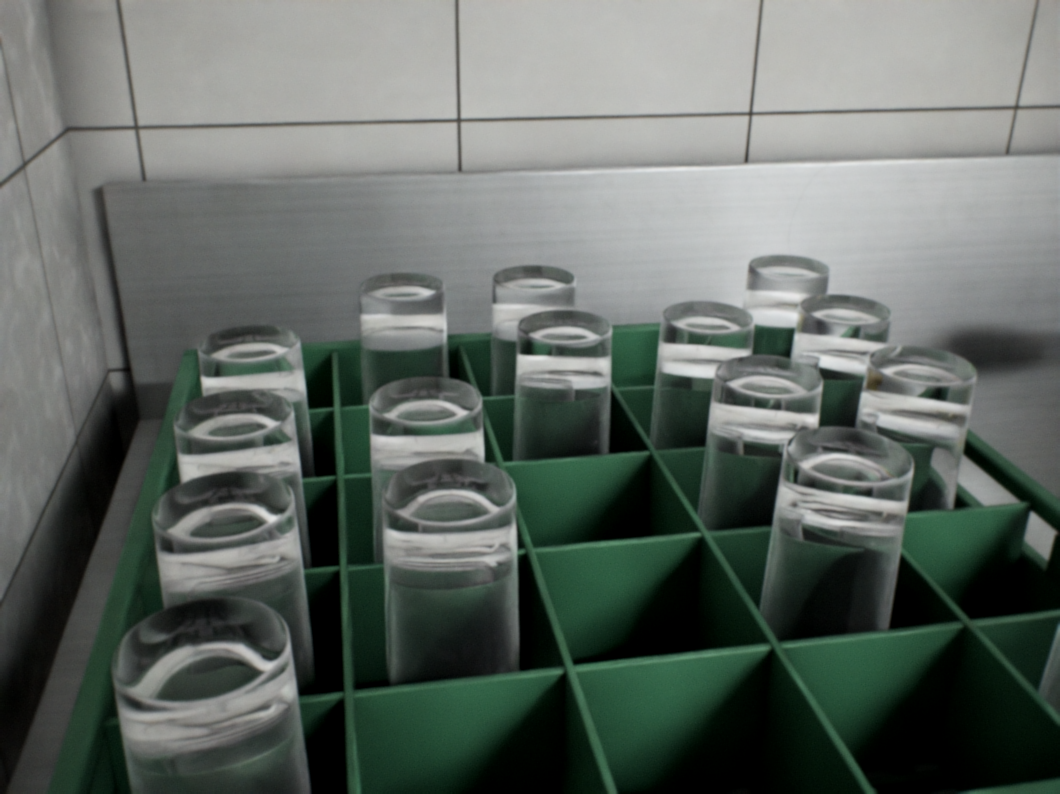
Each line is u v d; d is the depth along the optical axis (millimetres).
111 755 419
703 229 900
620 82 850
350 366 776
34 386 662
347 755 397
